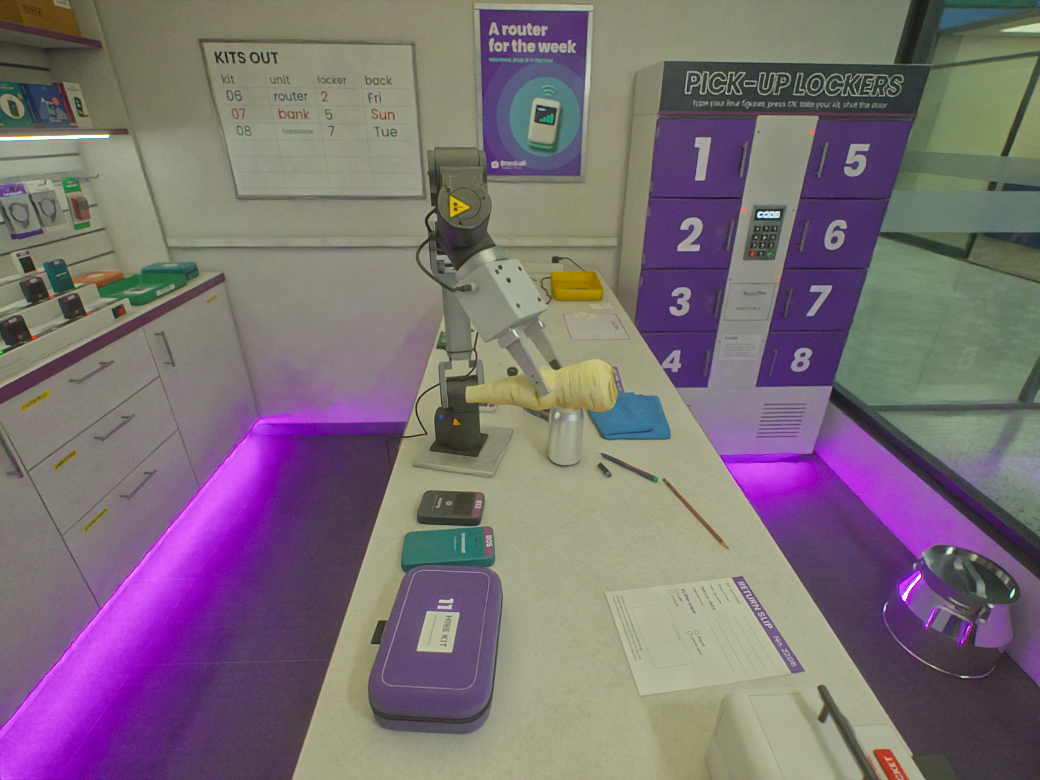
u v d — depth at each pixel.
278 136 2.099
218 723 1.422
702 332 2.153
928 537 1.933
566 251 2.372
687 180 1.874
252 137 2.097
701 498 0.904
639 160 2.021
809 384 2.284
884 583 1.880
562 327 1.672
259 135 2.095
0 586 1.308
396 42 1.966
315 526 2.127
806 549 2.031
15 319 1.432
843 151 1.850
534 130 2.130
